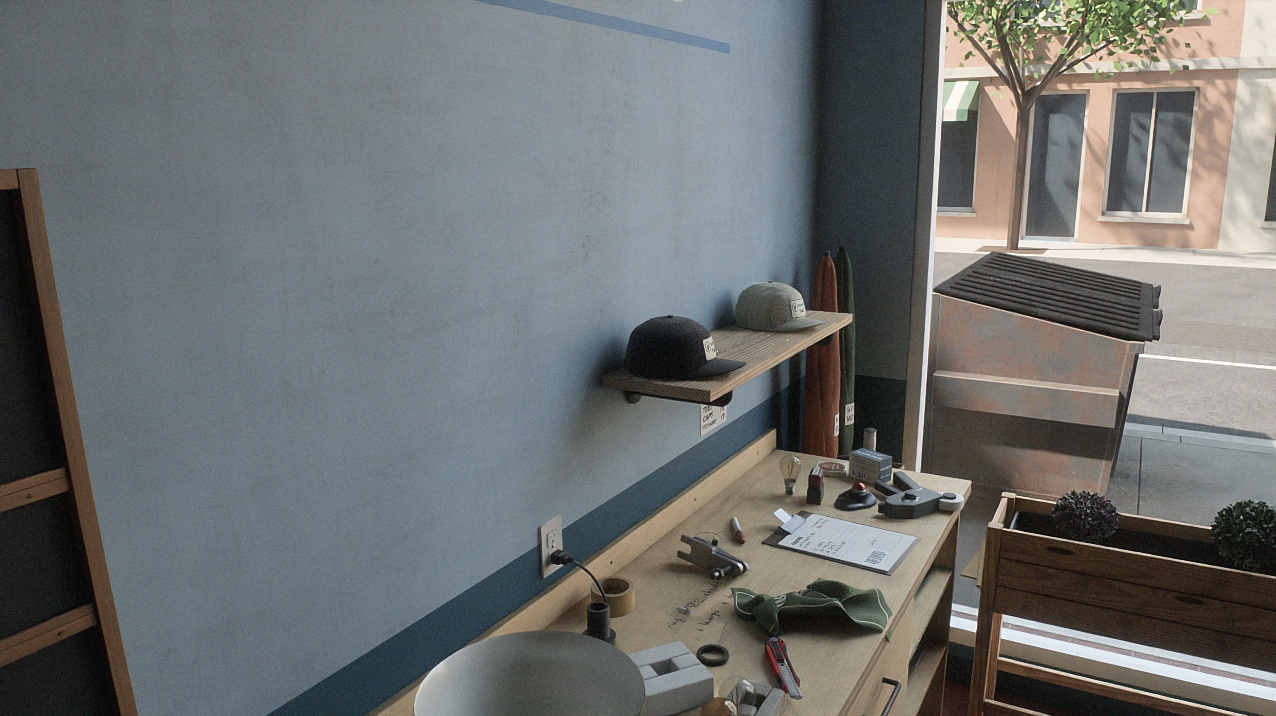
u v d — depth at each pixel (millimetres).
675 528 2163
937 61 2602
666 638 1668
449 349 1419
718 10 2112
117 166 923
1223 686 2572
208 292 1036
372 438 1293
